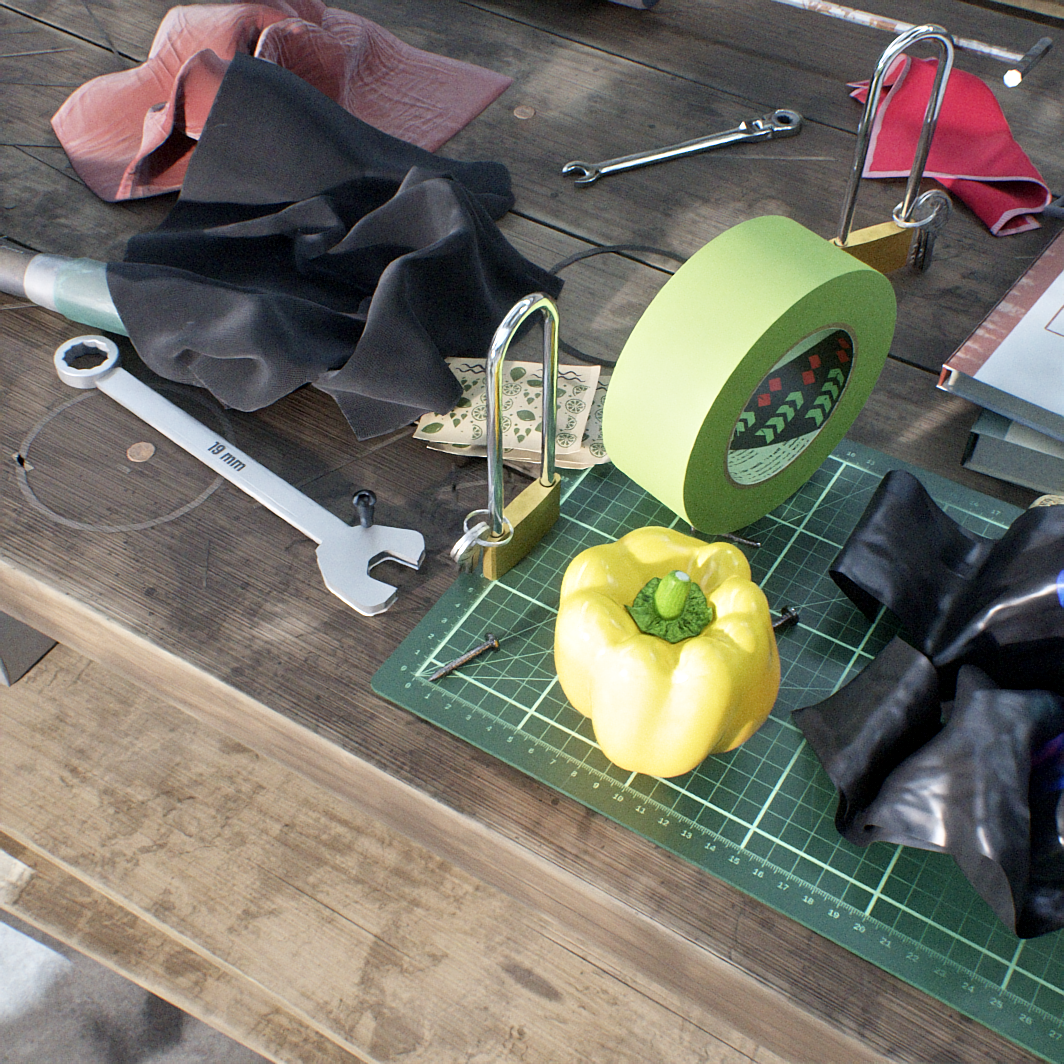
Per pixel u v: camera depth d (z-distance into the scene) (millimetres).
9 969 1438
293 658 618
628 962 572
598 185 842
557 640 545
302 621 631
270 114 785
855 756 546
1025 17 2610
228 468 683
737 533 663
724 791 574
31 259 748
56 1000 1418
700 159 859
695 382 576
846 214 750
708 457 597
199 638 625
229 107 780
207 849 1275
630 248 804
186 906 1240
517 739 589
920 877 550
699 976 546
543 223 821
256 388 701
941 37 691
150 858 1269
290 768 629
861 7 969
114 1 963
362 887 1252
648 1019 1178
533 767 580
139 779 1321
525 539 645
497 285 766
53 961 1443
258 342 691
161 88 852
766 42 942
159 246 780
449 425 701
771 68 923
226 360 705
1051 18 2607
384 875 1259
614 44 941
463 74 913
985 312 770
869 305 616
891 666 568
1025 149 865
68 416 713
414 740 591
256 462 687
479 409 705
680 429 583
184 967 1342
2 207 821
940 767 532
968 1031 516
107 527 666
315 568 651
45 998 1419
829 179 847
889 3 972
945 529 641
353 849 1275
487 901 1244
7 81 900
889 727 548
